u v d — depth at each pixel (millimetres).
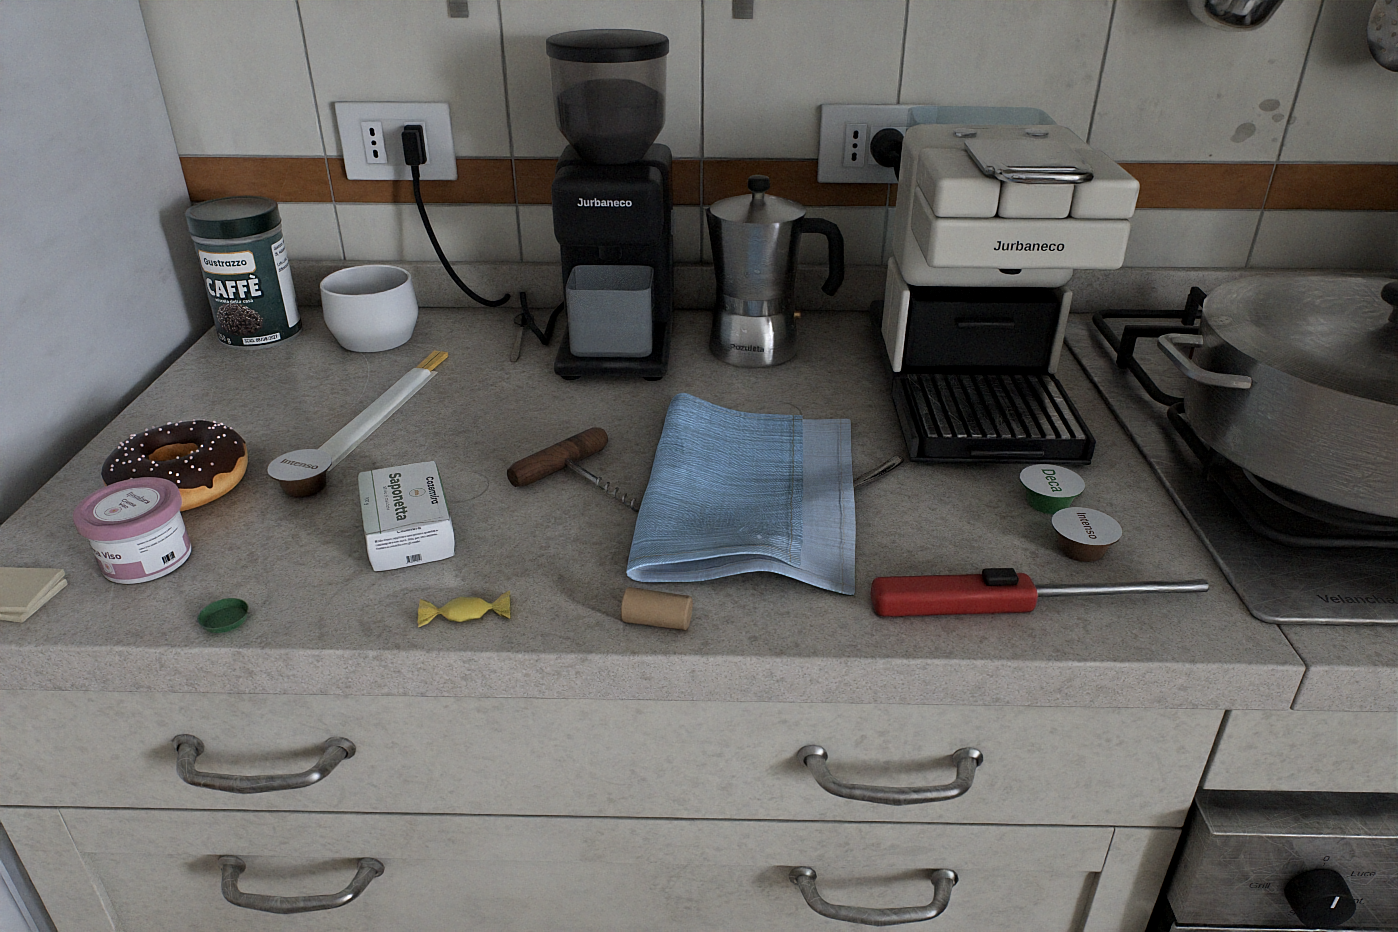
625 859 794
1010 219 771
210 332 1094
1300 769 727
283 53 1035
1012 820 761
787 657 657
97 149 941
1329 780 732
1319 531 766
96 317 943
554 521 788
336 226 1128
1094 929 825
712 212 971
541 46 1026
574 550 756
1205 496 808
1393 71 974
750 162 1081
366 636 674
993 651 661
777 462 858
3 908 828
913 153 858
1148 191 1087
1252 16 923
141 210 1014
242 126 1073
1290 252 1118
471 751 736
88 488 829
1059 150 793
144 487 737
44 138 867
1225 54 1015
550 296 1143
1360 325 752
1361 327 749
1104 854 779
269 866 820
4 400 822
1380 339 731
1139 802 748
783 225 950
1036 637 673
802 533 749
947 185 756
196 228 994
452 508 804
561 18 1012
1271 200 1089
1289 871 744
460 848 791
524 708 713
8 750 746
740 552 708
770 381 995
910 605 682
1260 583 712
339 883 829
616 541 766
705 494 811
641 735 724
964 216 768
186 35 1028
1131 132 1056
